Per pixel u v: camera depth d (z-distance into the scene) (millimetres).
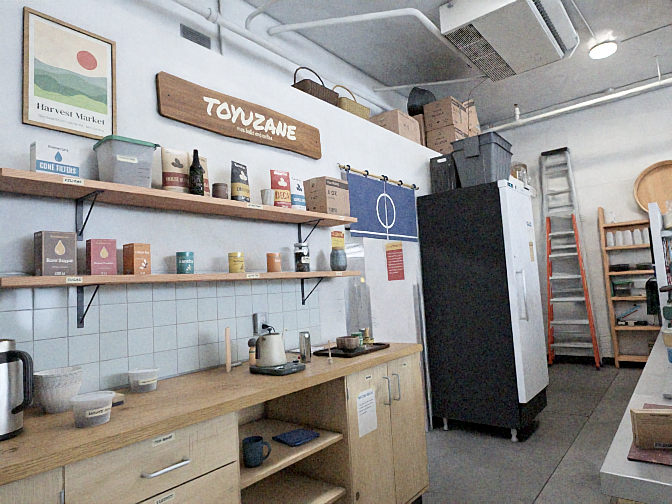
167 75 2031
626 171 5749
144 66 1975
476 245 3501
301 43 3896
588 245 6006
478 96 5446
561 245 6222
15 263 1523
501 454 3087
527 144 6557
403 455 2270
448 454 3143
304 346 2068
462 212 3584
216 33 3158
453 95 5372
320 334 2711
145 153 1810
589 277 5987
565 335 5927
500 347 3357
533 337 3533
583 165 6072
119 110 1865
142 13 2719
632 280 5674
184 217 2057
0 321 1469
